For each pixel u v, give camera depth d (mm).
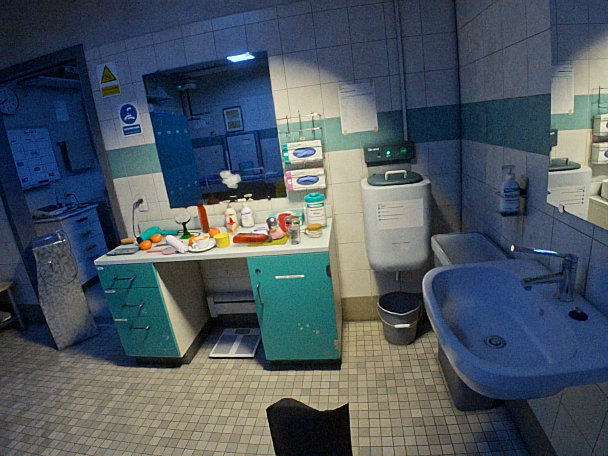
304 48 1873
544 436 1094
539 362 846
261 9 1837
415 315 1974
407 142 1912
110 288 1923
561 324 817
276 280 1746
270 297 1781
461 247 1706
